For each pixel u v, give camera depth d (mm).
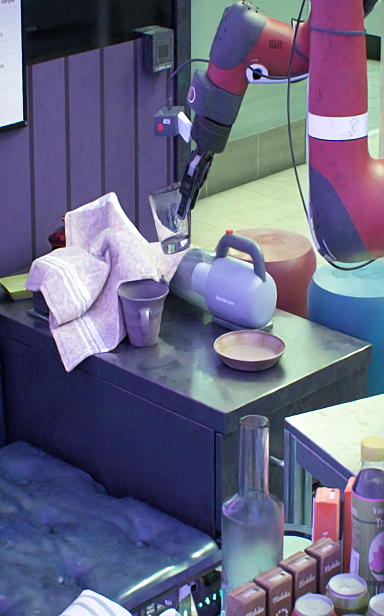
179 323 3731
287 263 3894
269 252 3914
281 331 3691
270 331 3691
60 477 3618
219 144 3444
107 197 3953
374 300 3691
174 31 4262
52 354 3675
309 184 3133
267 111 7098
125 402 3532
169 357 3567
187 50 4290
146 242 3934
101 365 3566
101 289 3749
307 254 3938
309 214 3165
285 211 6765
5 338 3782
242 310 3638
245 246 3652
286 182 7092
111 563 3293
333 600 2517
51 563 3319
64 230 3967
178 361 3549
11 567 3276
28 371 3743
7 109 3910
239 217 6702
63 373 3659
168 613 2572
